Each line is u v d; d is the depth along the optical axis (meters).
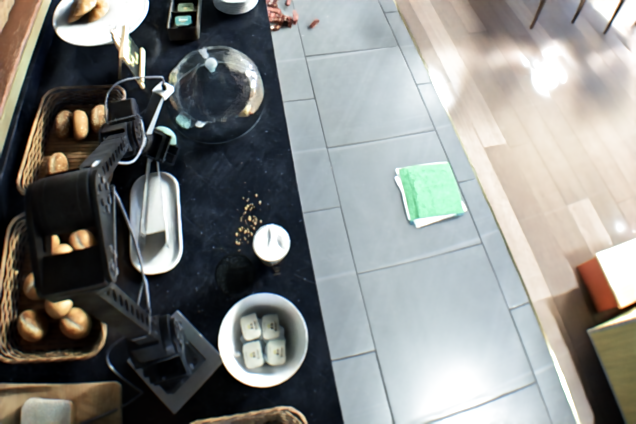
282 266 0.858
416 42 2.600
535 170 1.987
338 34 2.606
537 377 1.301
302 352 0.687
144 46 1.288
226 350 0.688
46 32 1.232
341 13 2.748
